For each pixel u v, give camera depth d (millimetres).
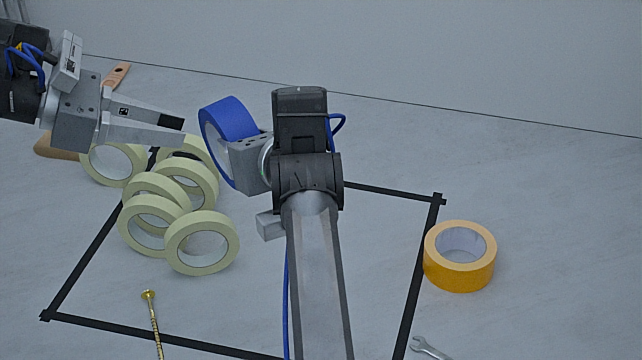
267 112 1775
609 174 1626
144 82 1856
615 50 1603
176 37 1842
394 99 1797
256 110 1780
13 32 1050
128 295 1421
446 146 1691
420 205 1570
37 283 1442
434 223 1536
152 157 1675
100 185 1618
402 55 1727
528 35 1630
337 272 800
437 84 1747
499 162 1654
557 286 1426
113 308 1402
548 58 1648
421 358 1324
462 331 1361
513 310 1390
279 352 1335
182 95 1821
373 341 1348
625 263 1462
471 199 1580
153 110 1171
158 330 1368
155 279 1446
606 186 1602
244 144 1030
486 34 1651
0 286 1438
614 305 1396
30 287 1436
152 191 1457
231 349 1339
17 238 1519
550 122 1734
